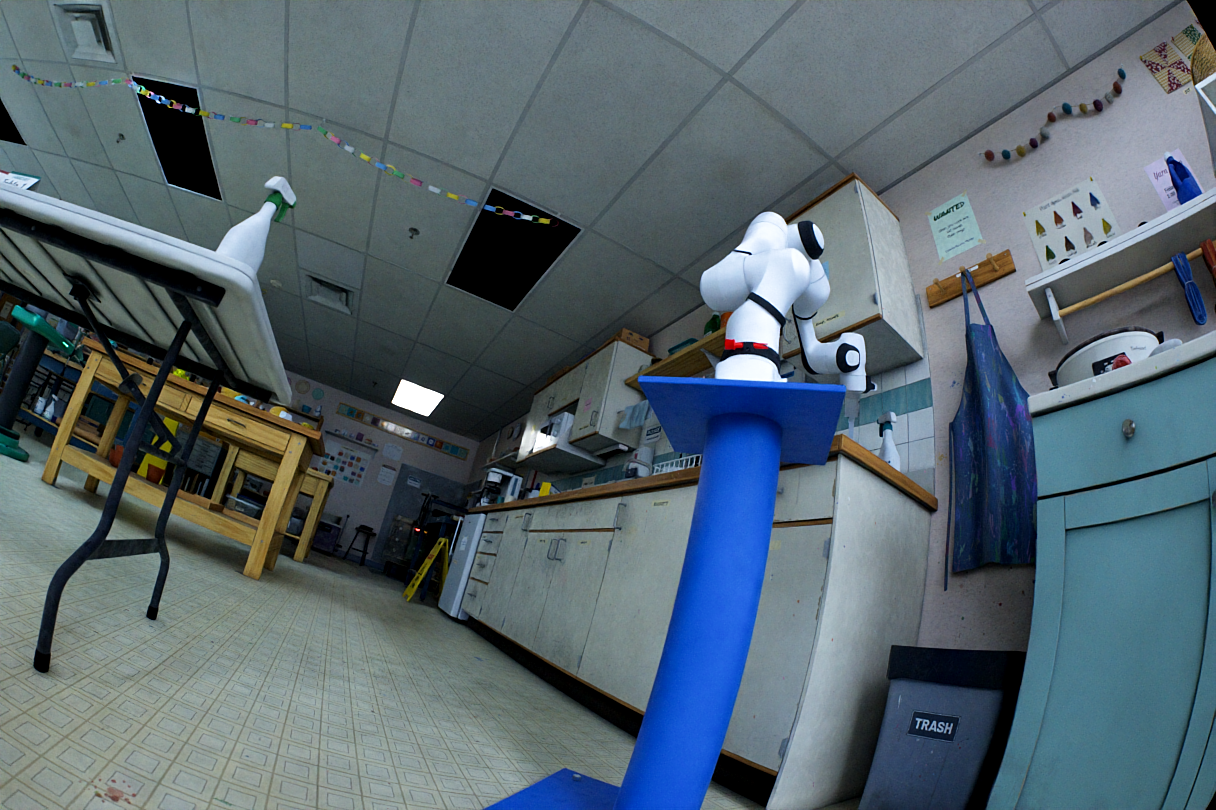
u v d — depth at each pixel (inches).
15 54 60.82
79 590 35.75
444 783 29.70
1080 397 16.88
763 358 31.05
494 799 28.88
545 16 57.05
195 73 76.12
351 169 101.47
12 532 38.08
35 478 74.25
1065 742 10.22
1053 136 27.86
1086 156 22.86
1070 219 27.47
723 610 26.32
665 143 73.91
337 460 270.09
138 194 125.43
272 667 42.89
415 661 69.05
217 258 25.11
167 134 96.39
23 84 72.58
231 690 32.79
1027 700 14.59
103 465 83.04
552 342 156.22
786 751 30.81
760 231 38.08
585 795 31.51
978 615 33.11
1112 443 13.83
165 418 154.26
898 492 41.52
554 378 162.45
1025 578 28.93
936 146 49.16
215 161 105.42
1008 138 36.26
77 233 24.88
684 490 60.81
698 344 96.18
